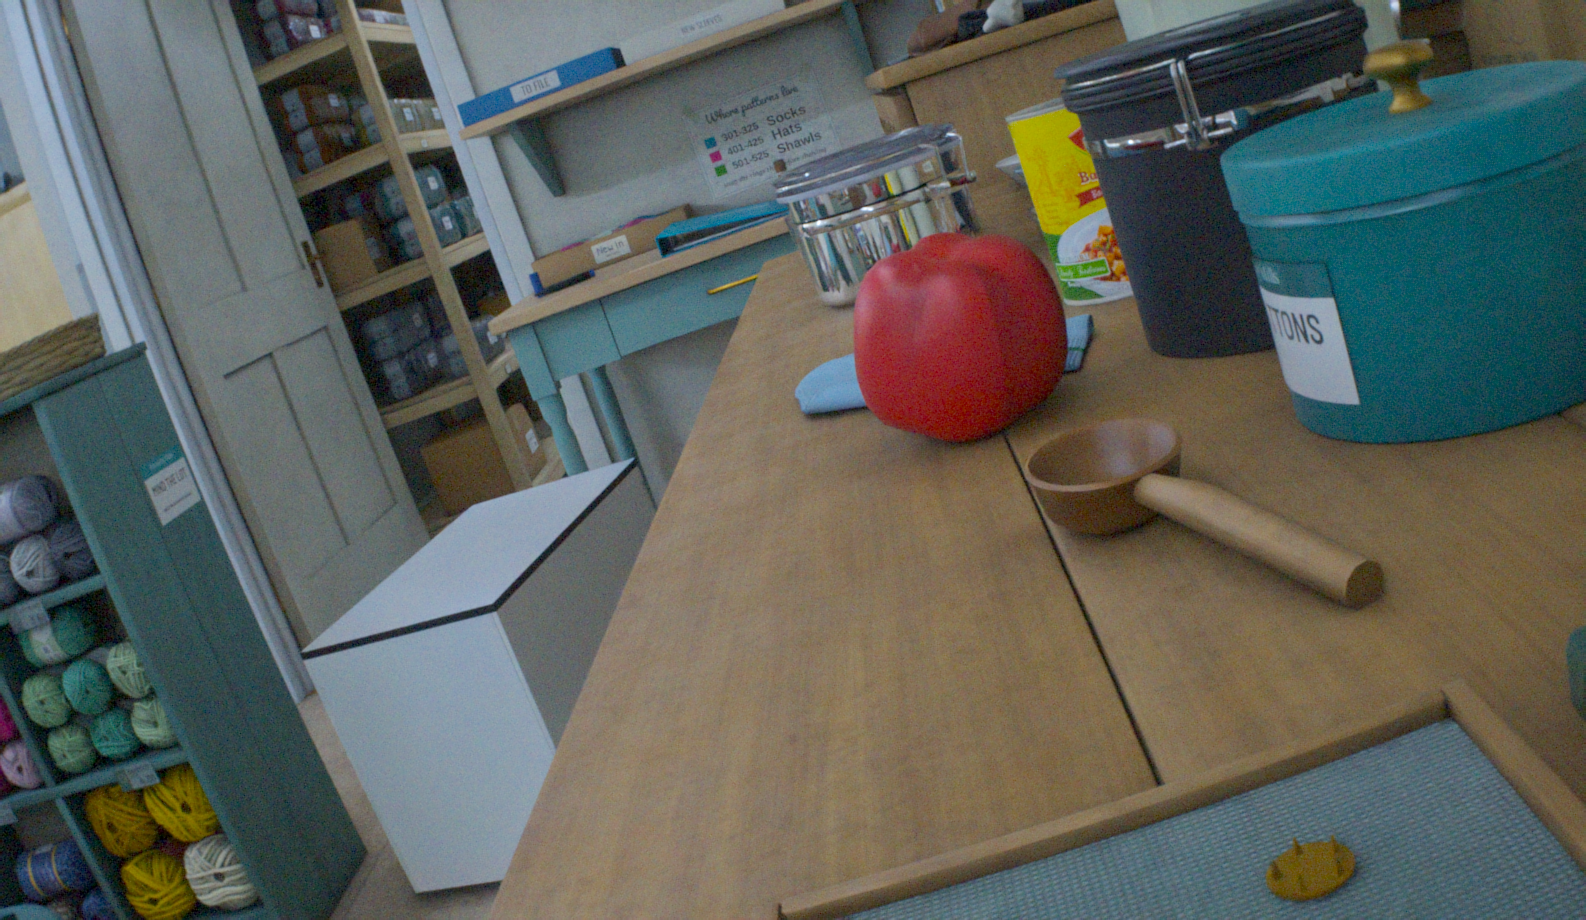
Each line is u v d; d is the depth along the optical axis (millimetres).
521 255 3128
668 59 2757
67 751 2002
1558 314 357
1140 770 276
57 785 2016
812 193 952
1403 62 390
